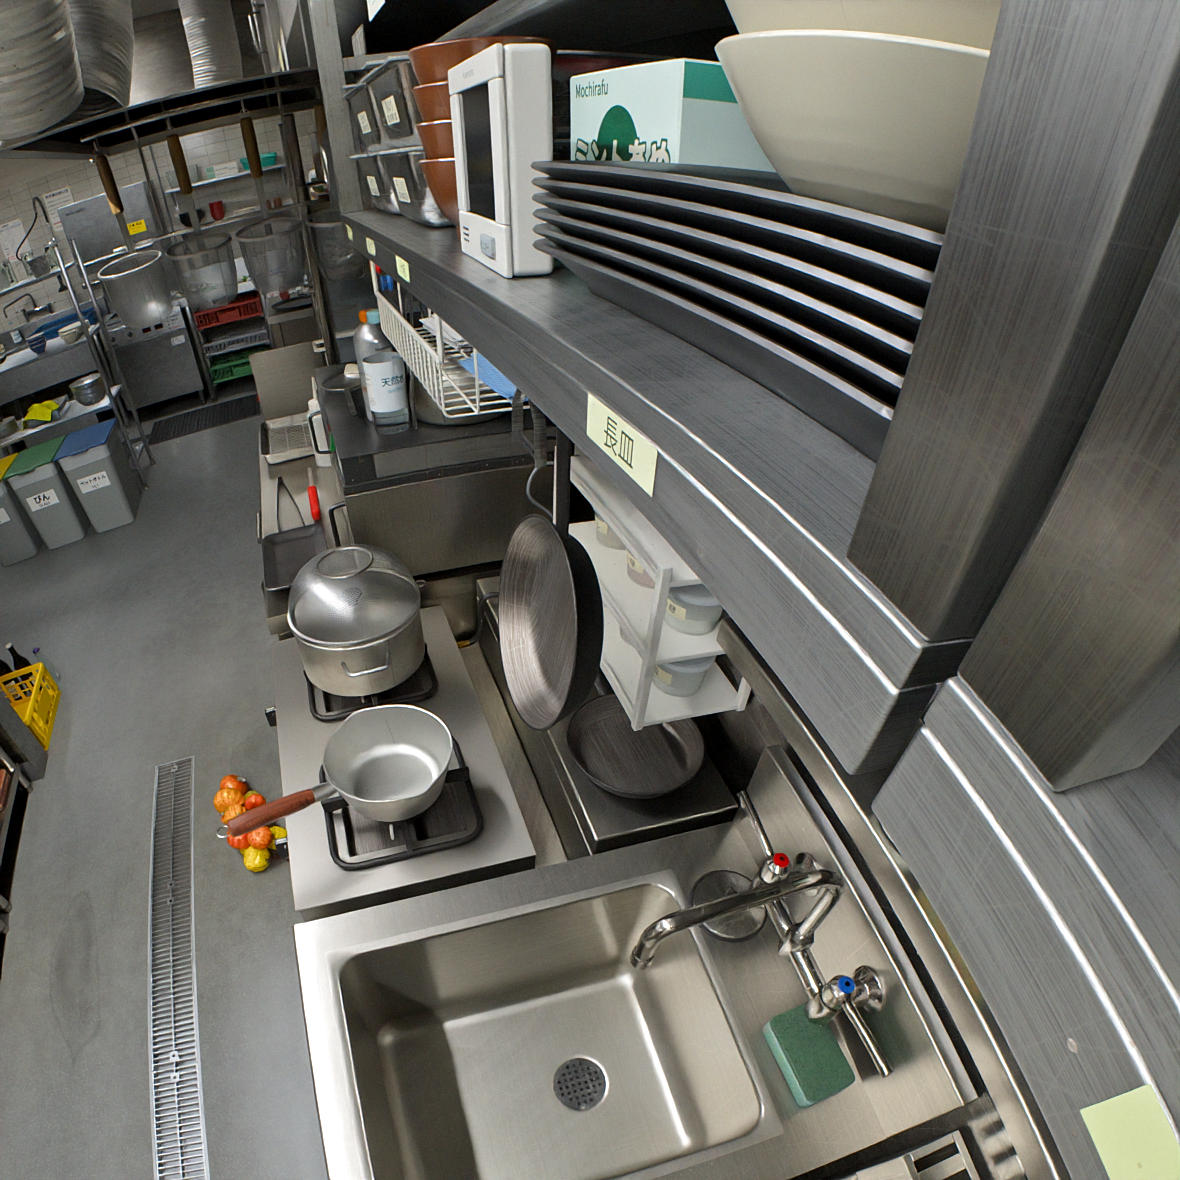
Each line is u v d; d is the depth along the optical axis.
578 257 0.222
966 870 0.108
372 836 0.967
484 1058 0.977
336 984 0.789
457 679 1.100
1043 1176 0.338
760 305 0.141
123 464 3.198
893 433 0.095
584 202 0.214
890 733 0.128
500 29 0.367
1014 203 0.052
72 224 3.019
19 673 2.380
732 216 0.131
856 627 0.122
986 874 0.103
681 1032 0.878
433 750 0.952
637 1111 0.912
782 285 0.129
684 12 0.314
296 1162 1.477
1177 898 0.073
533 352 0.247
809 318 0.134
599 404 0.205
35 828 2.118
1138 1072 0.073
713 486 0.158
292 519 1.417
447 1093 0.953
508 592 0.652
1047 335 0.058
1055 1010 0.090
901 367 0.115
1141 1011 0.072
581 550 0.511
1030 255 0.054
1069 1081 0.087
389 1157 0.807
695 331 0.194
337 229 1.078
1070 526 0.068
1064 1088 0.089
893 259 0.094
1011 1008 0.100
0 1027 1.717
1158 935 0.071
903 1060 0.582
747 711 0.808
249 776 2.137
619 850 0.856
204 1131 1.529
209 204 3.440
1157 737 0.078
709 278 0.166
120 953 1.820
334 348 1.355
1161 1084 0.069
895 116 0.098
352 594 0.990
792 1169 0.624
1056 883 0.086
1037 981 0.093
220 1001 1.716
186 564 2.956
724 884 0.805
